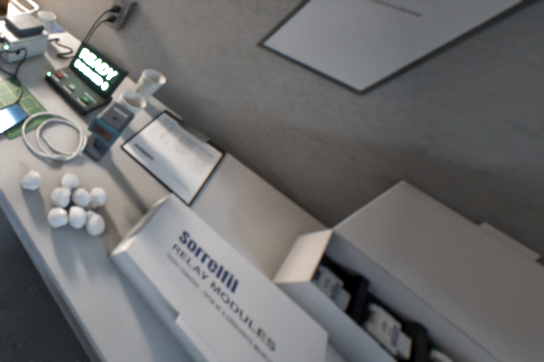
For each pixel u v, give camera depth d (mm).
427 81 448
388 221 490
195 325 352
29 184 509
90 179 581
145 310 416
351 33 497
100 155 622
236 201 606
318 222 602
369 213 503
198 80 777
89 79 792
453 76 426
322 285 460
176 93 852
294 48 572
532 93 379
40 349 996
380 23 465
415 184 501
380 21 464
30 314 1069
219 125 773
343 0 491
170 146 698
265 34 608
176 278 392
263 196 631
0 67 827
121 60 994
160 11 797
